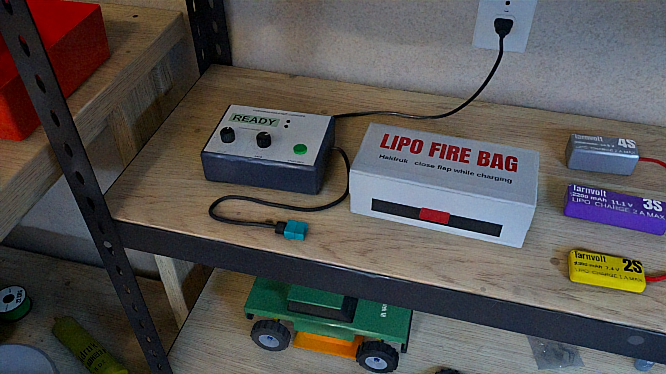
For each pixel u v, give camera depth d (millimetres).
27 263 1389
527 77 785
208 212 642
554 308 548
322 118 696
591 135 693
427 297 582
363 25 798
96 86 694
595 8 701
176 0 852
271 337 886
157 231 630
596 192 631
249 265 627
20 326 1257
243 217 640
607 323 537
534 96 802
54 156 626
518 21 731
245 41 868
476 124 765
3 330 1249
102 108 695
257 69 897
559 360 901
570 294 559
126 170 700
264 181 657
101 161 1153
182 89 967
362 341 924
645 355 553
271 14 825
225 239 615
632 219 610
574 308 547
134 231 642
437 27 771
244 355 912
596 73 756
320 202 656
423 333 939
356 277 591
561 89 784
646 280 563
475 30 756
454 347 920
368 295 606
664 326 532
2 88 567
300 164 633
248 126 685
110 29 802
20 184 584
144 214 644
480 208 575
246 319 962
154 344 815
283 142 662
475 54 783
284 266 611
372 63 835
